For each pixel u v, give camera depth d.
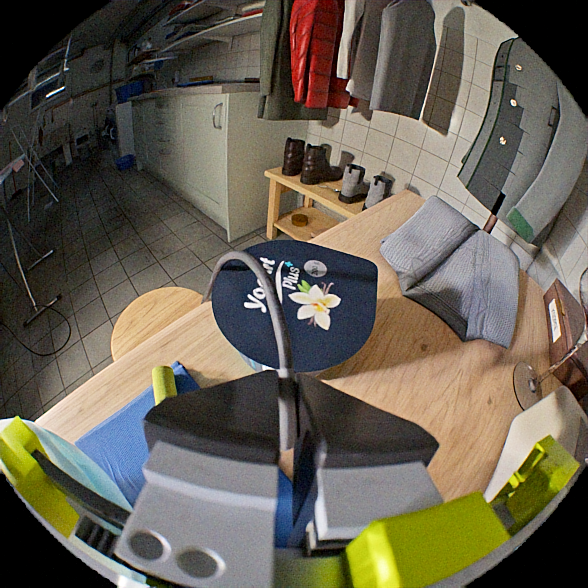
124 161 2.196
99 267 1.240
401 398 0.182
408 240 0.290
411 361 0.206
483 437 0.152
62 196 1.906
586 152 0.127
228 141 1.034
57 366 0.784
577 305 0.227
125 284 1.181
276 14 0.489
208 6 0.812
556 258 0.520
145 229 1.516
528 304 0.285
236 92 0.867
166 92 1.079
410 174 1.080
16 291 0.981
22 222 1.561
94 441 0.120
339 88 0.787
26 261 1.183
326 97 0.782
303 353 0.136
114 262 1.281
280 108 0.873
